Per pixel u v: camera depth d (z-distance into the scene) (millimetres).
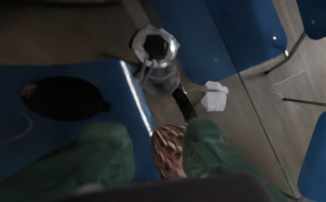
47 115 339
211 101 517
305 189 1010
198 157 114
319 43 1555
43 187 83
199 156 112
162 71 287
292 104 1482
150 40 245
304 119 1525
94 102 352
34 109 334
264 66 1390
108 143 105
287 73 1459
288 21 1449
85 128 105
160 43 250
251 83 1358
